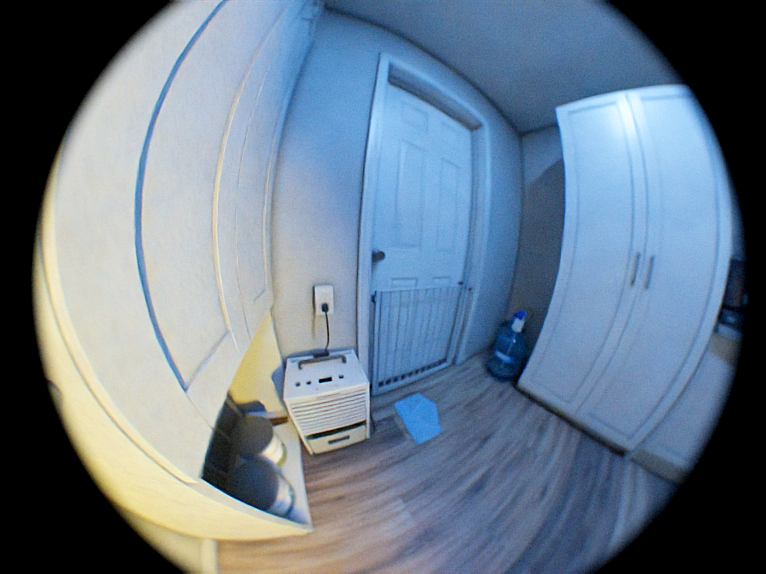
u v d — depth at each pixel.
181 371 0.088
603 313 0.469
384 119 0.642
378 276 0.855
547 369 0.722
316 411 0.441
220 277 0.189
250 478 0.203
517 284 1.408
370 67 0.432
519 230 1.328
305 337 0.642
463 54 0.462
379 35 0.359
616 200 0.358
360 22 0.285
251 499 0.149
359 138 0.540
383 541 0.185
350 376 0.533
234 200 0.213
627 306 0.355
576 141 0.443
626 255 0.358
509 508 0.233
